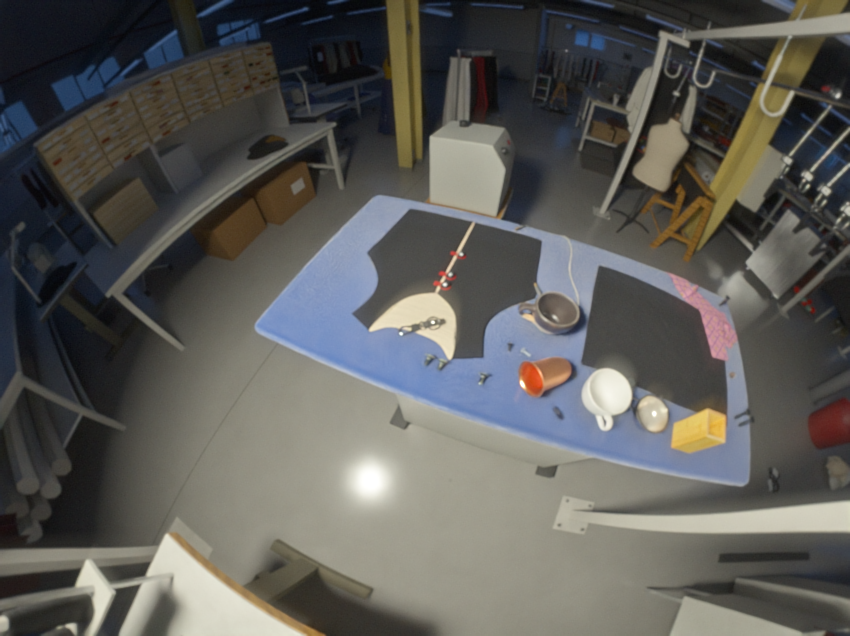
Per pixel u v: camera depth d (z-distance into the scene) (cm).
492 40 734.9
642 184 294.9
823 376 107.6
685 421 43.6
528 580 85.5
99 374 151.4
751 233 194.7
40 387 70.2
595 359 58.1
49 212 376.9
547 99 605.4
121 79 386.8
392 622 75.8
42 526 60.6
